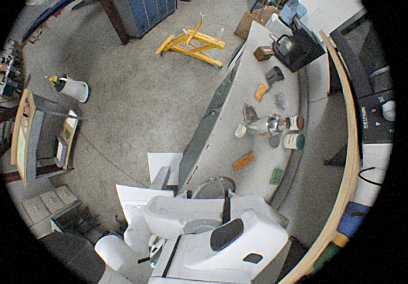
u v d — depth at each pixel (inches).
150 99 54.59
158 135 51.81
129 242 6.37
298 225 6.52
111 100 51.97
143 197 16.51
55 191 20.75
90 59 54.93
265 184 17.31
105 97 51.77
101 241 3.37
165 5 54.75
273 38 27.01
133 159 47.92
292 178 15.01
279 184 17.52
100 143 46.60
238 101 19.90
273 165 18.29
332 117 10.65
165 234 3.33
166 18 68.35
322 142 11.75
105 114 50.09
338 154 4.98
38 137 13.66
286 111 21.16
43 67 44.92
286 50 20.59
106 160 45.30
